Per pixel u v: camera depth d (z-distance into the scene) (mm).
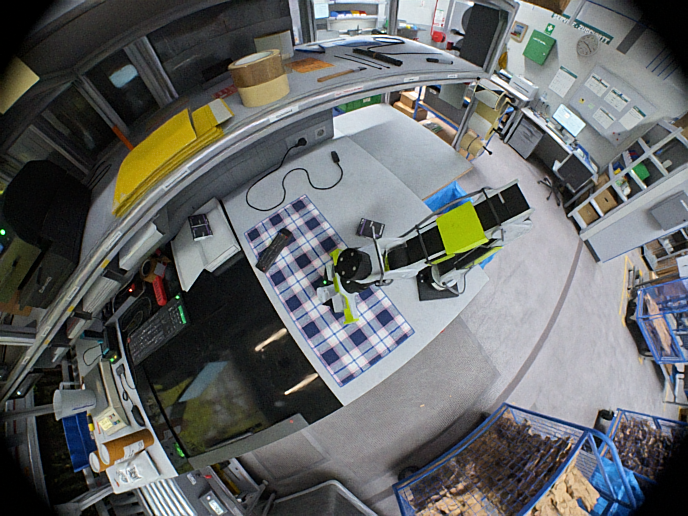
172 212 662
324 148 895
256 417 508
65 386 472
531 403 1148
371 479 1037
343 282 483
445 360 1421
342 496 794
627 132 802
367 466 1095
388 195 783
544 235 1826
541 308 1509
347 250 410
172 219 683
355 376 554
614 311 1324
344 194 788
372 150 897
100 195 283
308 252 701
